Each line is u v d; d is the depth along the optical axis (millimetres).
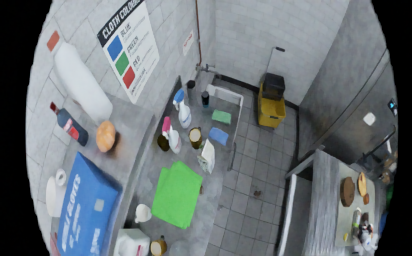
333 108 1015
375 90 451
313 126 1410
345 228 739
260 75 1950
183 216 733
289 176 1587
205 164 725
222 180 855
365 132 728
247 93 2223
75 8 191
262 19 1337
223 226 1543
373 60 412
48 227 162
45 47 127
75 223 153
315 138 1316
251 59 1816
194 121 1007
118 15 376
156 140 908
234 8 1371
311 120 1486
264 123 1864
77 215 160
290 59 1534
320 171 981
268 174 1751
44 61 138
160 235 732
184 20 897
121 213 244
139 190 794
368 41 438
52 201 173
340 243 699
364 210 739
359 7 455
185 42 1000
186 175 826
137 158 283
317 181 949
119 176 259
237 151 1880
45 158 186
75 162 201
